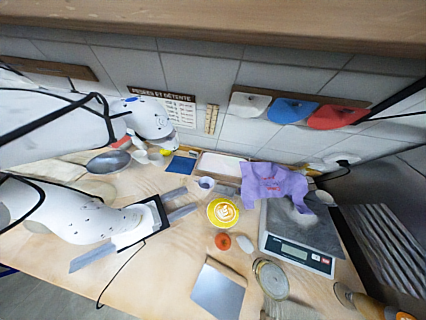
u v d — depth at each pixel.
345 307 0.327
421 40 0.087
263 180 0.554
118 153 0.639
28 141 0.082
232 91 0.348
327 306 0.326
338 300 0.336
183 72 0.348
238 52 0.278
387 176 0.413
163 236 0.419
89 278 0.334
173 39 0.284
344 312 0.320
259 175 0.559
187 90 0.398
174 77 0.368
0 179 0.155
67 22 0.155
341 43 0.116
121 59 0.357
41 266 0.345
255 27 0.101
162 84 0.400
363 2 0.080
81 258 0.339
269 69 0.293
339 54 0.243
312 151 0.520
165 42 0.293
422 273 0.296
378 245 0.379
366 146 0.430
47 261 0.353
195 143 0.694
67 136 0.098
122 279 0.337
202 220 0.467
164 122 0.201
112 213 0.240
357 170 0.504
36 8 0.125
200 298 0.319
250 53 0.274
